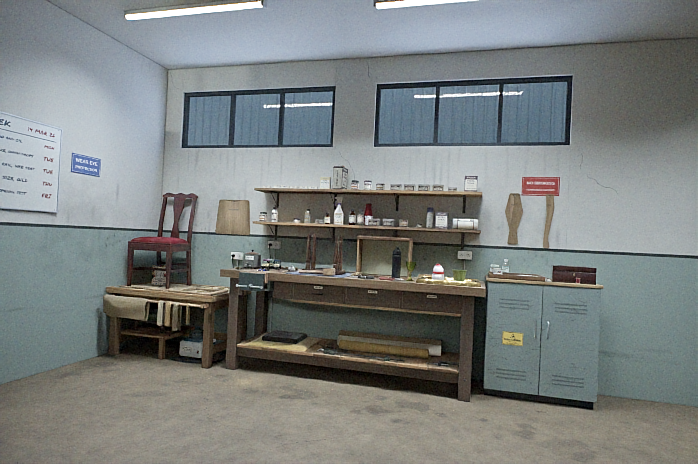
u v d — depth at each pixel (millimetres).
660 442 2818
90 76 3905
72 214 3792
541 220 3849
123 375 3605
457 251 4024
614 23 3425
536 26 3530
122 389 3290
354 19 3559
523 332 3452
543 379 3407
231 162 4637
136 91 4431
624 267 3675
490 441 2714
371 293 3604
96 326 4083
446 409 3204
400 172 4176
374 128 4269
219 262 4643
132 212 4449
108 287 4132
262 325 4371
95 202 4014
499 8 3290
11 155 3264
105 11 3625
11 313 3327
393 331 4156
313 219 4388
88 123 3907
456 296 3431
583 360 3339
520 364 3452
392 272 3658
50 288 3624
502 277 3524
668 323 3584
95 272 4046
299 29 3776
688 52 3595
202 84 4749
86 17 3745
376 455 2467
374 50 4121
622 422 3120
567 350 3369
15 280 3345
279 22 3669
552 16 3366
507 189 3927
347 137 4319
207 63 4634
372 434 2732
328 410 3079
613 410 3347
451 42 3881
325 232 4353
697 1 3076
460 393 3388
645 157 3656
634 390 3634
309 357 3739
